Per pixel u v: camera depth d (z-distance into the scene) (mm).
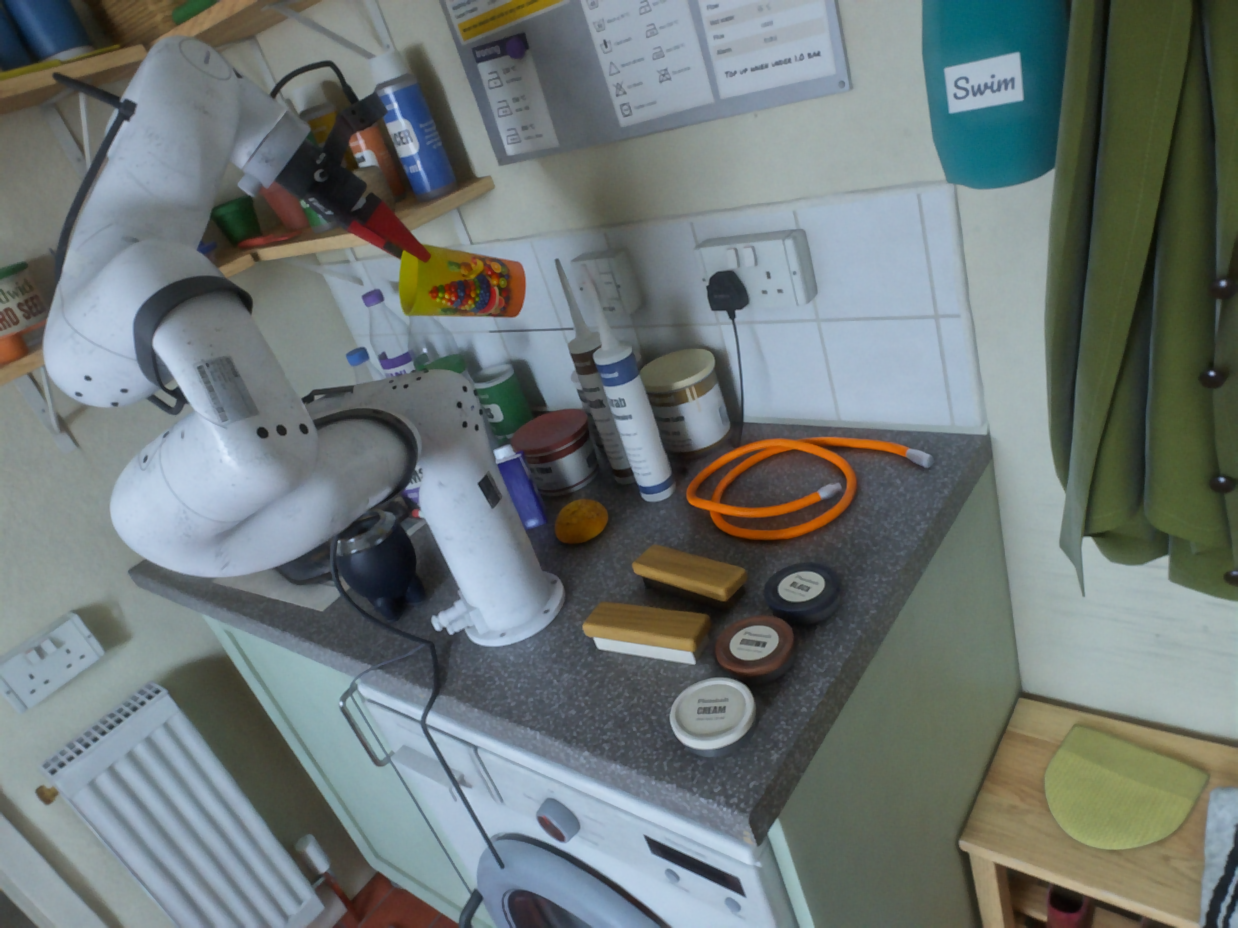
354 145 1343
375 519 1099
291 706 1482
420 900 1855
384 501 825
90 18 1404
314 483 706
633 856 884
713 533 1052
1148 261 742
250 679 1515
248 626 1242
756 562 976
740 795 712
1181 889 956
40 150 1366
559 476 1236
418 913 1828
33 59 1278
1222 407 733
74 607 1453
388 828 1546
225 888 1587
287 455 600
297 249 1348
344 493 721
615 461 1208
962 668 1053
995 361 1009
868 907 891
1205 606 1021
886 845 914
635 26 1039
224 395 580
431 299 935
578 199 1249
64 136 1386
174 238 681
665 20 1012
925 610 947
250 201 1525
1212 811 992
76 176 1406
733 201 1100
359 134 1332
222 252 1539
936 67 815
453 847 1334
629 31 1047
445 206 1265
